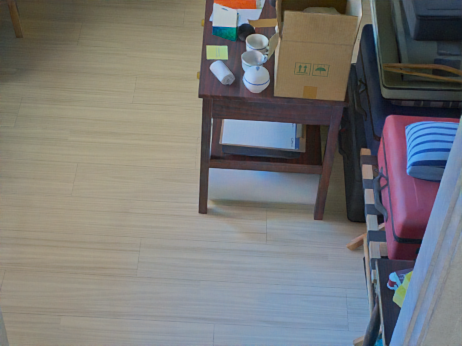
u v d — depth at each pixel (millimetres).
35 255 3583
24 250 3597
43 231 3666
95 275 3532
